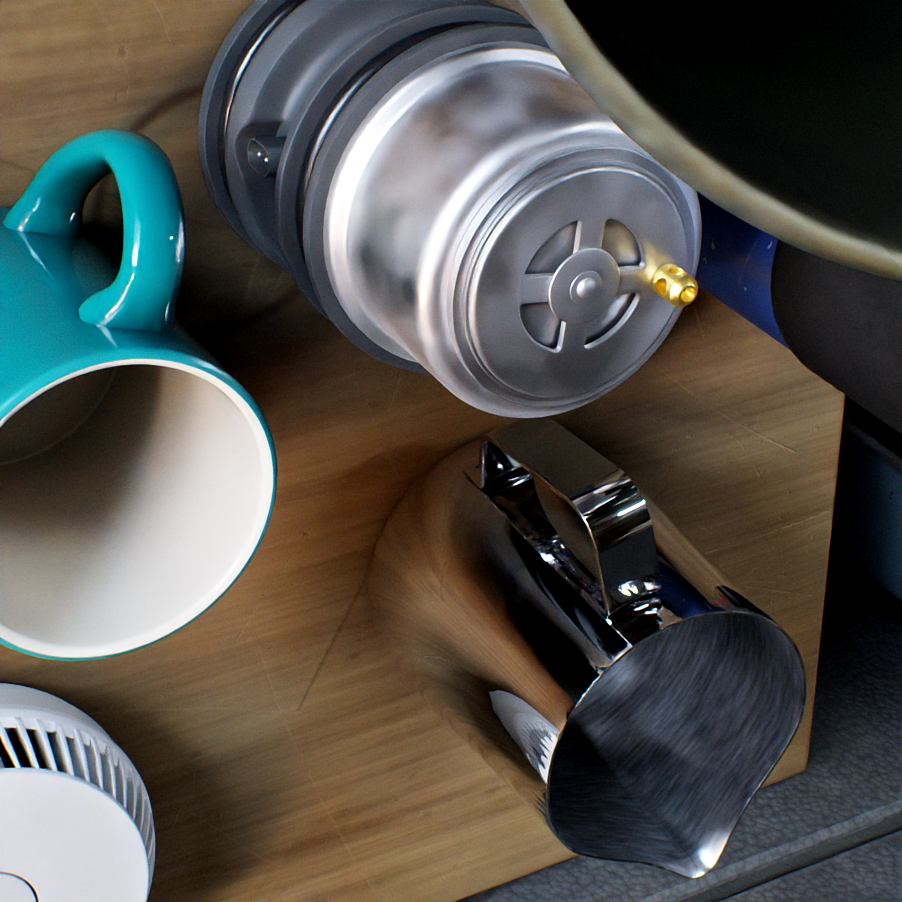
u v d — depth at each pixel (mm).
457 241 455
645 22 333
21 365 450
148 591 500
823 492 717
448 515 603
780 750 593
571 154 455
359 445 613
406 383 611
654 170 468
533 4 217
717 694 620
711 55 327
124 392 549
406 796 689
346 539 627
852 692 846
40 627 482
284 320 581
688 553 582
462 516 600
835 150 297
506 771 575
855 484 863
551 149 456
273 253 543
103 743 591
